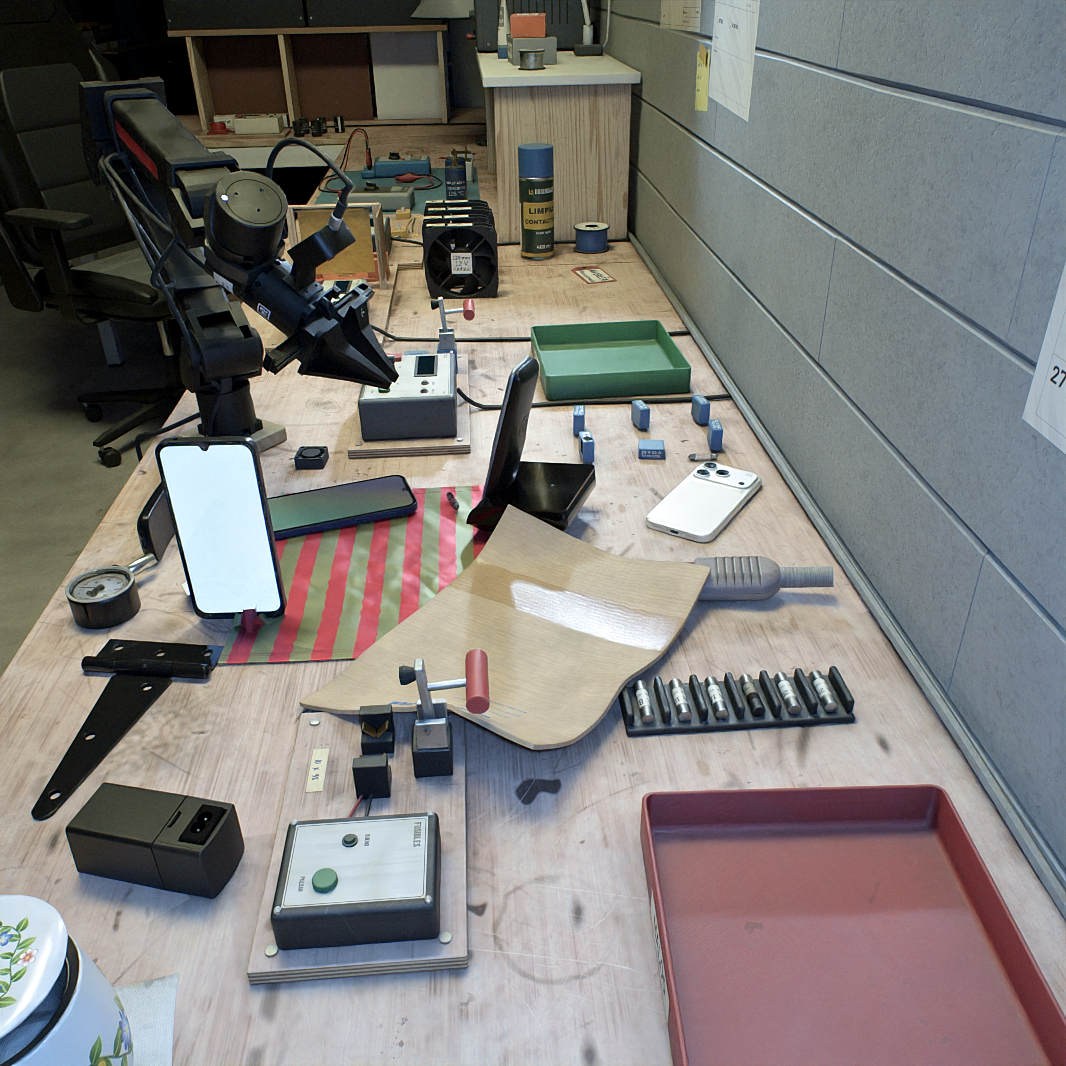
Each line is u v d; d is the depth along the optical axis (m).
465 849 0.583
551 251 1.811
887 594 0.806
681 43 1.452
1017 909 0.553
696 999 0.504
